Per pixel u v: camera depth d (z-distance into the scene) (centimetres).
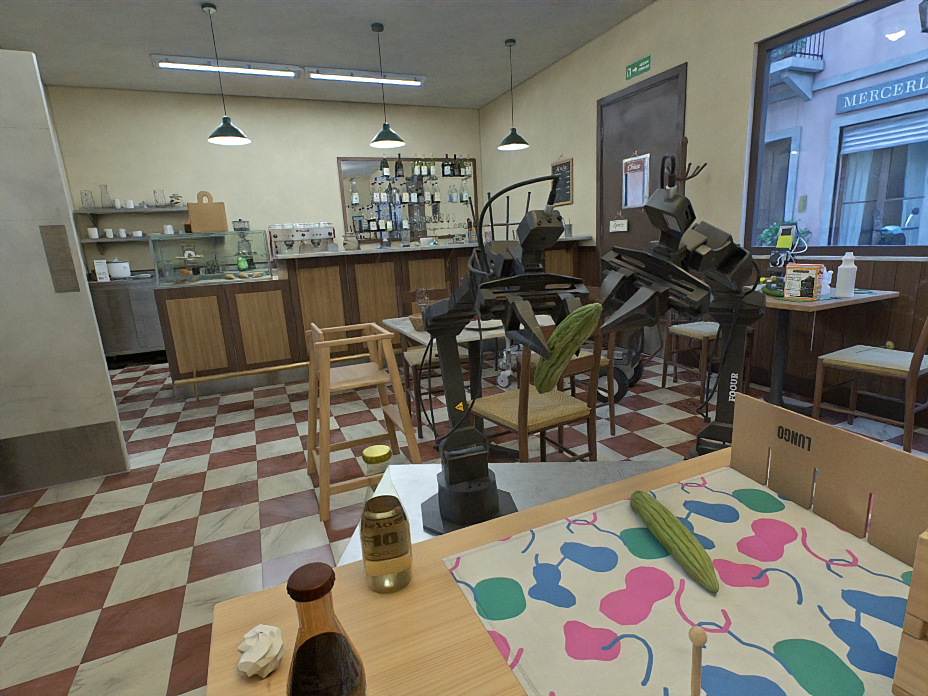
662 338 433.1
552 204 58.1
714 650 46.2
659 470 81.1
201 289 387.7
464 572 59.0
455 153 683.2
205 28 392.3
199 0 348.2
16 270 231.8
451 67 513.5
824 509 65.1
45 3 340.5
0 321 233.0
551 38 451.9
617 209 461.9
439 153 674.1
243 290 400.0
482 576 58.1
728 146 349.8
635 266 65.1
